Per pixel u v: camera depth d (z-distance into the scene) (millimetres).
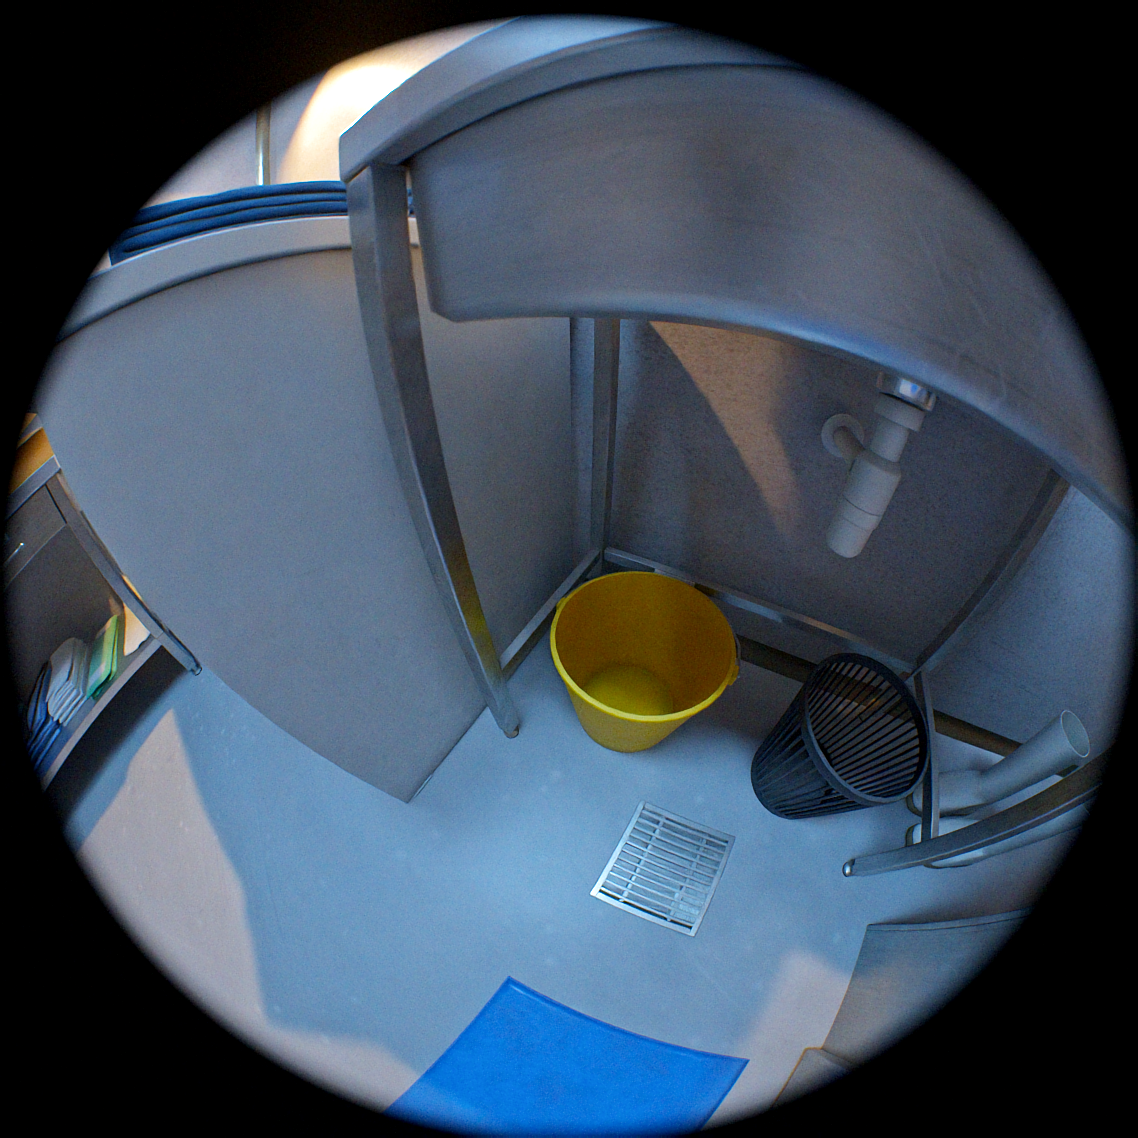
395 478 323
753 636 747
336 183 126
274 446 197
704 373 468
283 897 320
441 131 71
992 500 279
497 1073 147
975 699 441
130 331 57
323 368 206
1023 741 354
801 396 407
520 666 765
